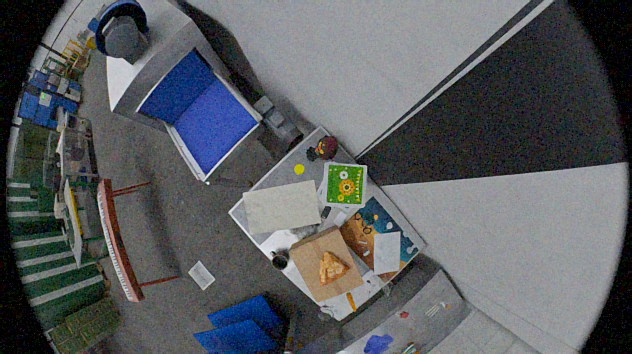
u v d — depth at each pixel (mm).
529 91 89
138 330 1631
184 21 463
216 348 1183
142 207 1730
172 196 1739
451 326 792
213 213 1736
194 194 1741
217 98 906
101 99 1797
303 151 896
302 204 885
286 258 808
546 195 126
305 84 644
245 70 1300
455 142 268
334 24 271
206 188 1745
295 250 772
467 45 126
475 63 136
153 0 482
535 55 55
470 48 126
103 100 1795
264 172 1753
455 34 128
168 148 1759
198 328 1673
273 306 1608
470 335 616
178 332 1660
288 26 378
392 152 517
